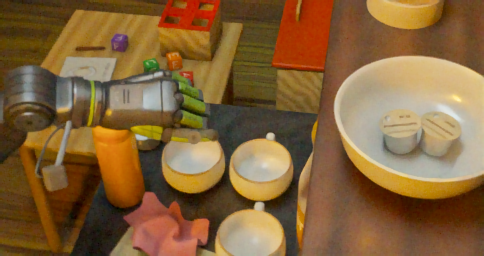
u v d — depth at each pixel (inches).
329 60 27.75
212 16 78.82
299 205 36.17
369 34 29.22
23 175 90.75
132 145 39.30
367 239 21.02
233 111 48.83
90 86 33.46
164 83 34.51
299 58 88.42
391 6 29.24
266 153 44.32
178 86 34.92
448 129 23.25
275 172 43.91
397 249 20.76
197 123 34.98
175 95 34.38
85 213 86.43
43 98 31.80
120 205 41.40
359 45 28.60
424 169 23.15
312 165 23.36
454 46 28.81
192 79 74.83
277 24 119.89
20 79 31.94
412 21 29.44
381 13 29.75
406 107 25.01
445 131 23.14
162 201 42.25
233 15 121.49
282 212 42.02
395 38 29.08
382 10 29.64
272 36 117.15
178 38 78.02
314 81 88.81
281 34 92.24
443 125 23.38
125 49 80.64
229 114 48.57
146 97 34.01
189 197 42.61
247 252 39.21
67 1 123.17
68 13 120.27
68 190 89.21
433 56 28.23
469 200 22.36
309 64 87.56
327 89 26.38
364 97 24.55
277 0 125.66
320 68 87.23
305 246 20.73
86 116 33.06
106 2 123.31
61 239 83.06
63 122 32.97
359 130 23.89
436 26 29.88
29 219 85.11
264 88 106.75
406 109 23.86
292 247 40.04
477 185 21.28
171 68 77.79
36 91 31.77
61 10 120.92
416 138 23.56
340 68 27.38
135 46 81.29
